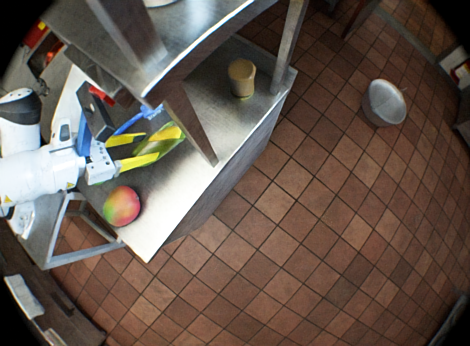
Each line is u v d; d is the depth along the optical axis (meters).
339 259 1.478
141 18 0.111
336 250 1.485
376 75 1.638
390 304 1.423
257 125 0.651
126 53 0.140
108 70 0.162
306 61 1.642
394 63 1.659
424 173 1.543
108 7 0.083
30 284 1.055
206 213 1.116
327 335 1.406
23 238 0.637
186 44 0.163
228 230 1.504
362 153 1.561
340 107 1.598
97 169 0.368
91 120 0.284
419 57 1.682
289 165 1.550
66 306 1.230
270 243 1.494
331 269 1.471
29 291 0.942
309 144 1.565
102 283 1.453
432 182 1.533
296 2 0.295
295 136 1.572
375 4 1.551
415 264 1.459
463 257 1.444
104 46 0.165
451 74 1.450
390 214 1.508
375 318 1.412
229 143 0.645
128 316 1.425
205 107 0.657
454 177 1.538
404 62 1.666
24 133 0.258
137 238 0.616
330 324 1.418
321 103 1.600
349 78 1.630
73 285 1.445
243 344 1.408
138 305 1.438
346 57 1.653
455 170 1.547
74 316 1.220
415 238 1.483
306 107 1.596
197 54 0.178
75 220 1.507
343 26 1.699
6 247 1.141
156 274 1.470
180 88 0.220
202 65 0.674
